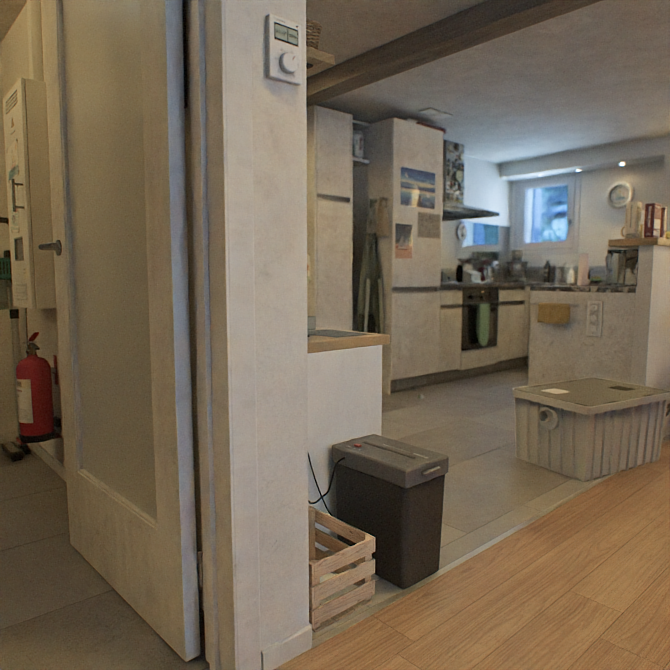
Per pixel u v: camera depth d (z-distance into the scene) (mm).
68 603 1596
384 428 3492
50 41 1717
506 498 2373
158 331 1306
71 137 1683
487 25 2572
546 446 2734
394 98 4004
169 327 1264
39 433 2493
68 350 1793
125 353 1499
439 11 2679
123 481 1580
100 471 1710
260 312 1233
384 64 3067
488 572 1773
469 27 2642
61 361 1855
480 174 6063
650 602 1595
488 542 1975
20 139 2293
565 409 2611
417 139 4437
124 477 1572
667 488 2470
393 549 1685
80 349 1758
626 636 1443
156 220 1272
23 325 3026
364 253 4380
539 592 1656
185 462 1297
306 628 1395
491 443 3169
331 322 4205
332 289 4185
